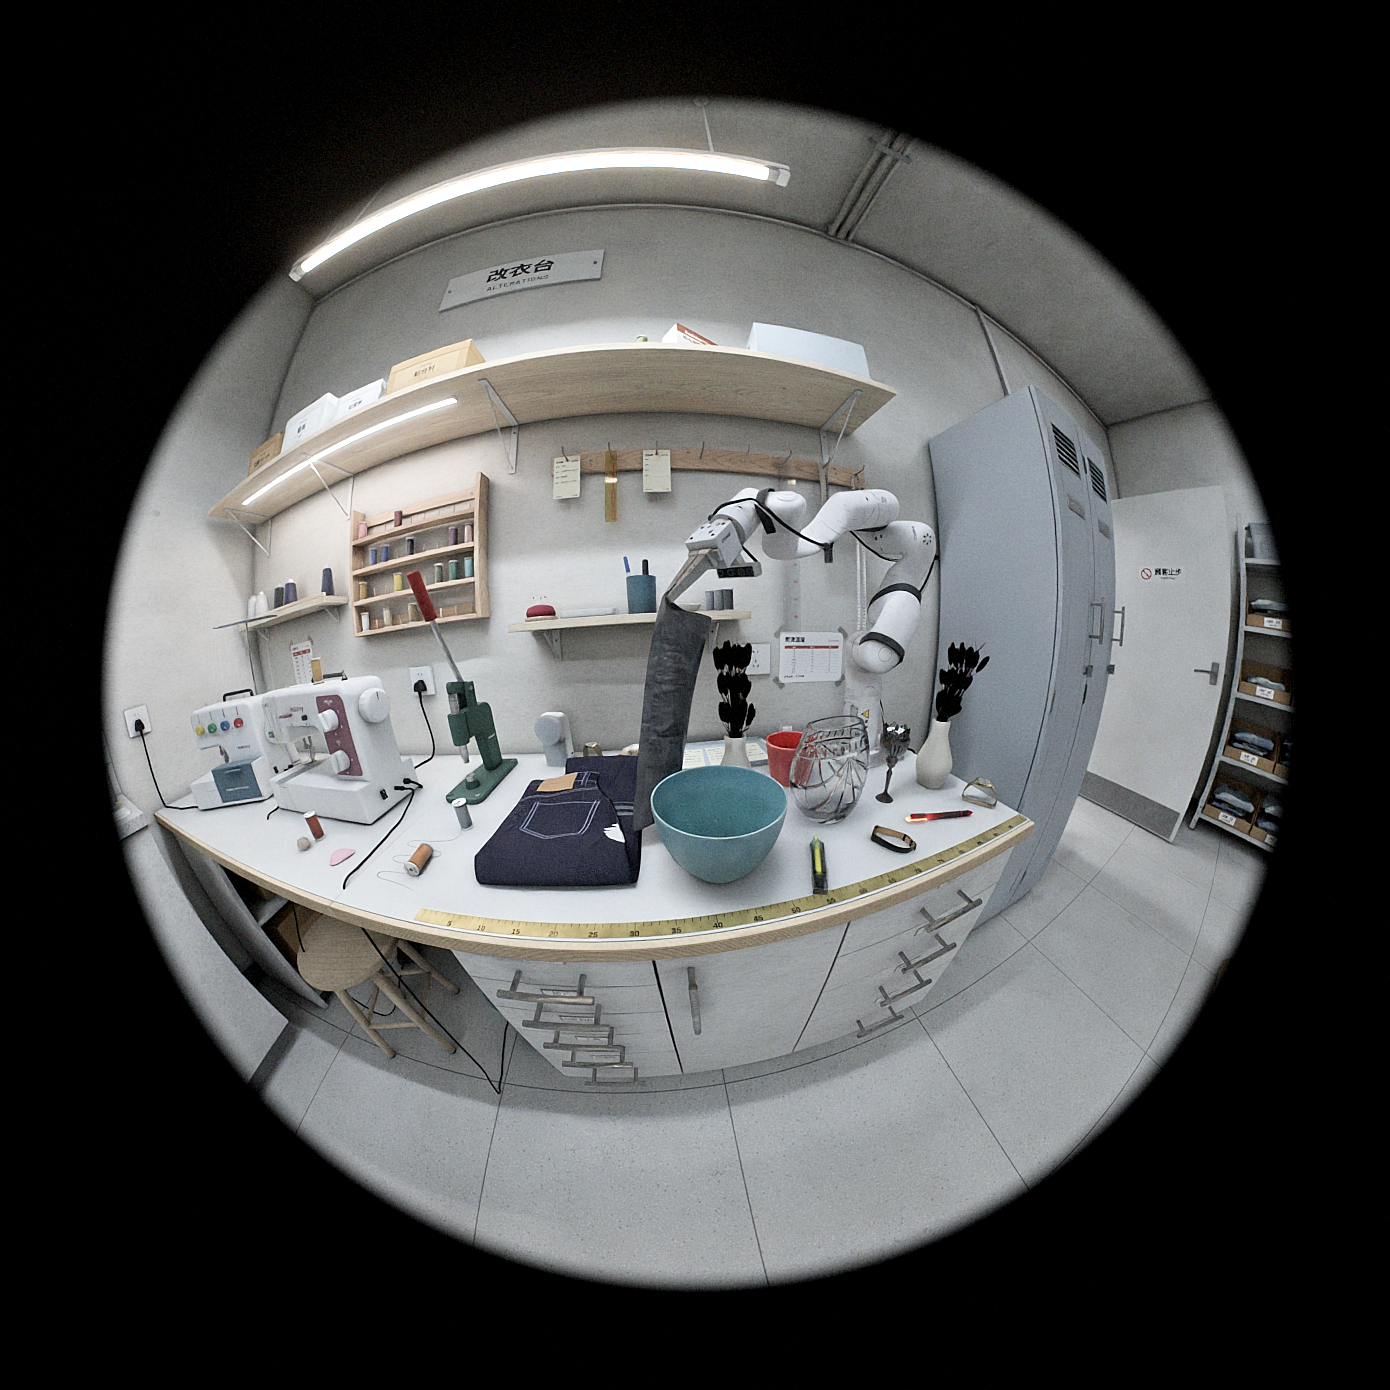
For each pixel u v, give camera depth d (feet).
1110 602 1.669
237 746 1.082
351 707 1.315
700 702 2.794
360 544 1.890
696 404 2.094
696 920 1.039
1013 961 1.829
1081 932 1.655
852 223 1.271
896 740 1.614
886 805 1.689
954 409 2.439
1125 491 2.957
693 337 1.584
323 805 1.250
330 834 1.154
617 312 1.833
